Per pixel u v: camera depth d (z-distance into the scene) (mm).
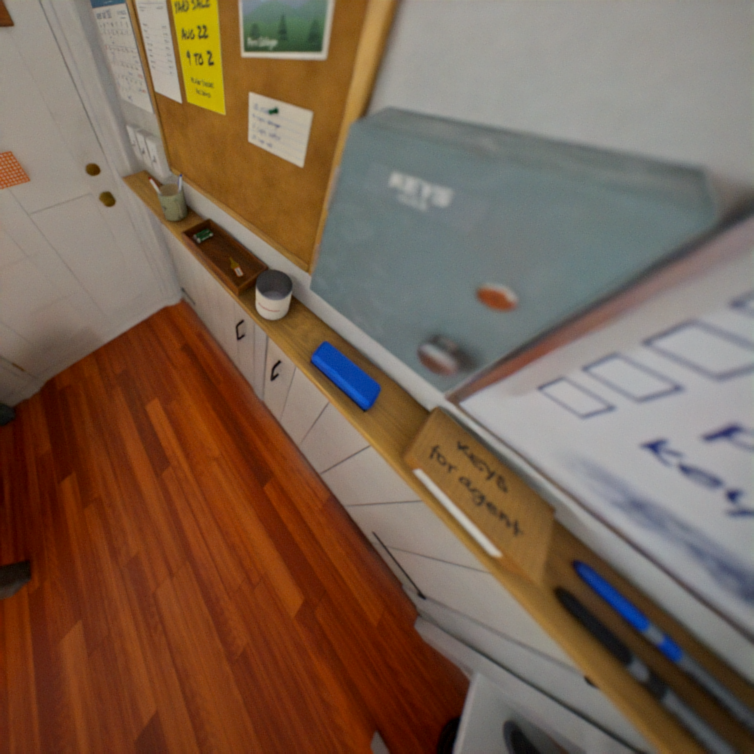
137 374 1438
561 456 267
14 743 706
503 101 193
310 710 731
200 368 1455
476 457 322
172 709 736
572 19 155
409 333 269
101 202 1114
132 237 1313
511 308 183
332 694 747
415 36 215
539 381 252
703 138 141
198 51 433
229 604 866
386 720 718
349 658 789
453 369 217
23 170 853
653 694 225
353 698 742
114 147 1017
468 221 182
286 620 841
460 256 197
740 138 133
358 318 323
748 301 147
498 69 188
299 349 475
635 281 175
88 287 1300
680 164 147
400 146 195
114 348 1556
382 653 794
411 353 280
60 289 1197
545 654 455
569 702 450
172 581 904
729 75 129
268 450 1173
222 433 1224
